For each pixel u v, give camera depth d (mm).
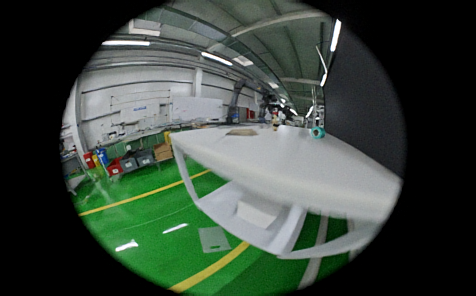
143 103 2258
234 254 269
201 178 1393
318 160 138
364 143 117
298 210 501
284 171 118
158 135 3182
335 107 452
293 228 340
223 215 558
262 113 1116
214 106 3524
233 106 698
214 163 223
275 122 687
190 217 645
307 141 299
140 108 2143
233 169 182
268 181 135
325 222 254
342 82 196
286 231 333
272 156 173
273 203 435
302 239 278
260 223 417
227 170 196
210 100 3296
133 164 1050
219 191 854
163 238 277
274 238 300
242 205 474
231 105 694
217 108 3662
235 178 186
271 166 135
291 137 367
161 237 278
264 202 454
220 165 208
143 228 266
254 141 289
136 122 2181
